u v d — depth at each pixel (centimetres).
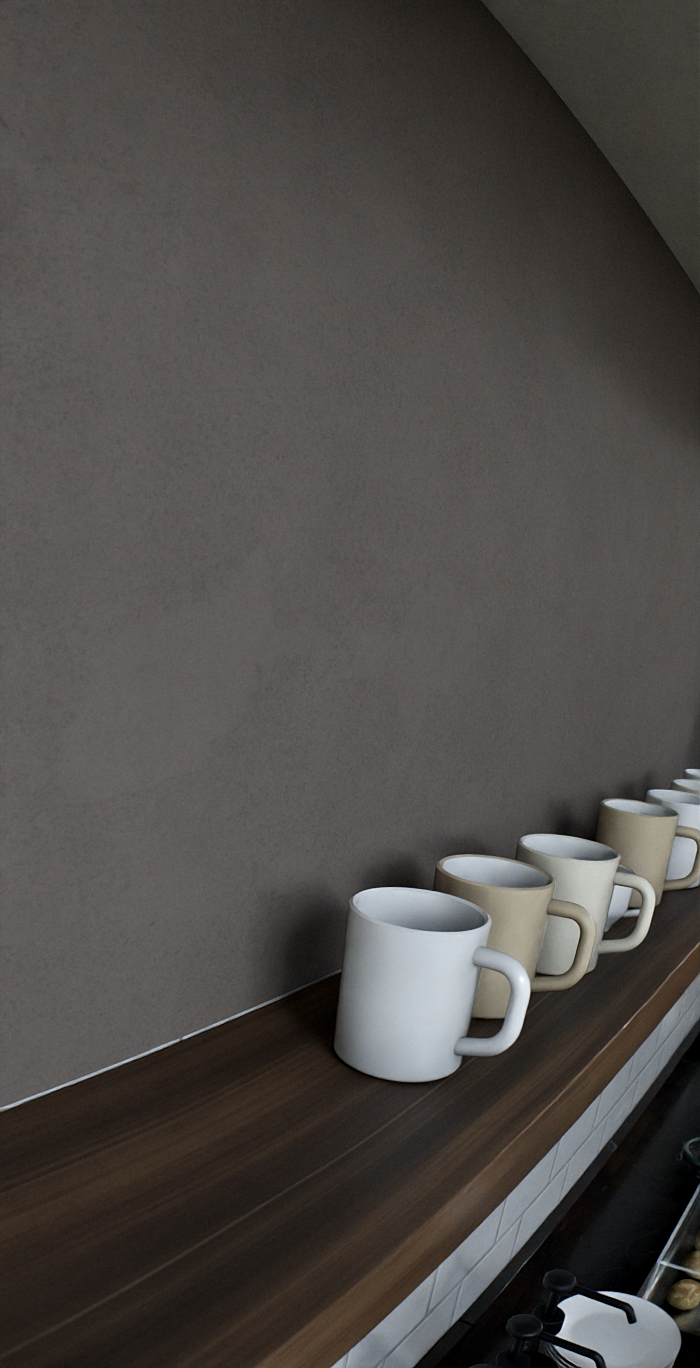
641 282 103.5
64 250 38.7
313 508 58.0
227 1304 32.3
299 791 61.7
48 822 44.3
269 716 57.8
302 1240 37.3
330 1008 62.8
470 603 77.8
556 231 81.5
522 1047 59.8
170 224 43.6
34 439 39.8
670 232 106.4
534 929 63.5
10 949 43.2
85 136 37.9
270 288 50.9
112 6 36.7
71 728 44.7
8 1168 38.6
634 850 92.7
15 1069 44.3
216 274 47.1
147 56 39.4
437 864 66.4
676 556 130.6
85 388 41.6
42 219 37.3
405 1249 37.9
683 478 128.6
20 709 41.9
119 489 44.7
